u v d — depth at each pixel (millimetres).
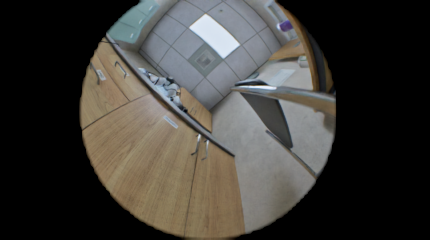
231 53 1475
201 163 340
